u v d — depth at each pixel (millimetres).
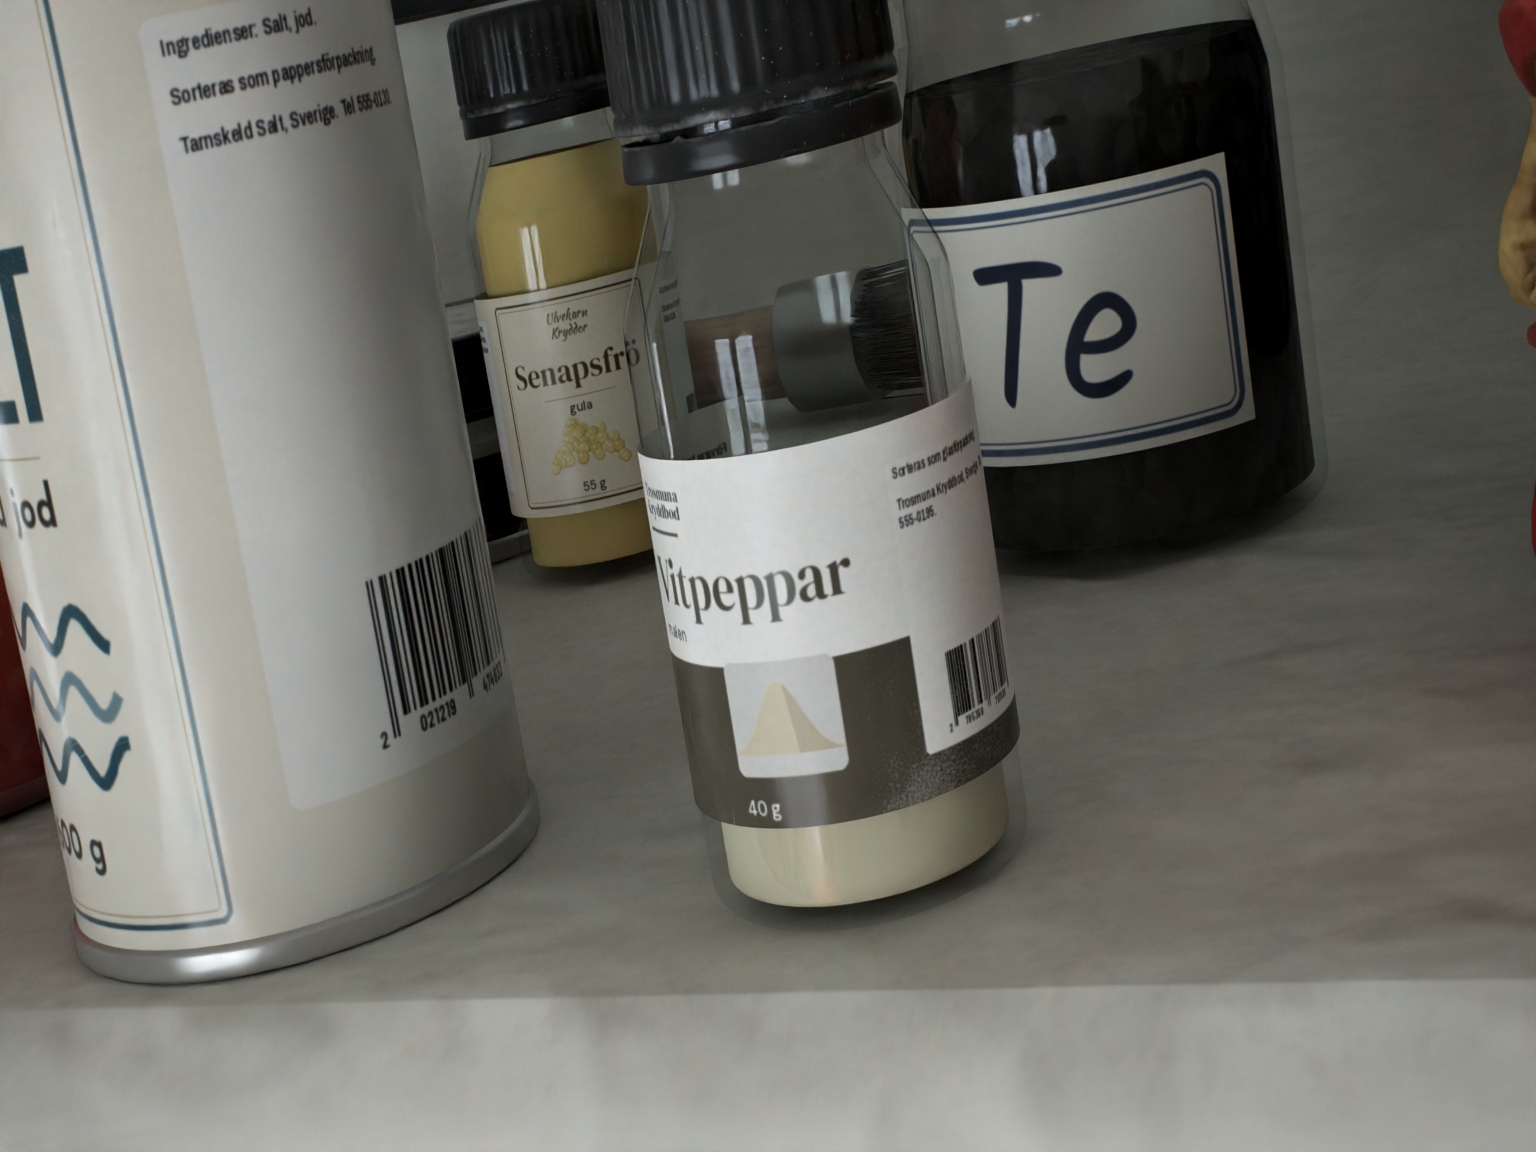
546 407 489
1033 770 335
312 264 316
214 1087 309
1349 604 377
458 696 335
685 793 358
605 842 345
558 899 327
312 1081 303
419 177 341
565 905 324
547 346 486
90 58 304
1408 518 416
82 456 314
